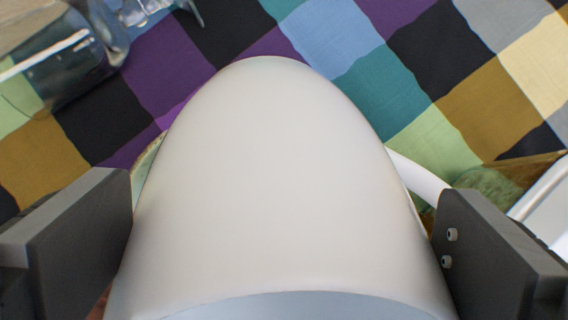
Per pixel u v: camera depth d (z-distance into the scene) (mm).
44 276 64
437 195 149
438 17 347
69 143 339
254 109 109
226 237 77
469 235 81
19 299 61
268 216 80
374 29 346
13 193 336
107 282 88
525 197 197
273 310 151
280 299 154
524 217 193
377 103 336
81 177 87
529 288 62
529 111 343
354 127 114
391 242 82
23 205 336
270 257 73
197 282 72
